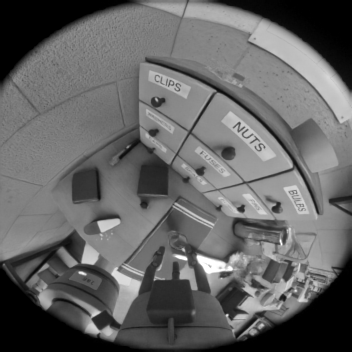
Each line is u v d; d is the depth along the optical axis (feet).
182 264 0.826
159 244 0.866
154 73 0.359
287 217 0.440
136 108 1.109
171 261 0.819
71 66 0.248
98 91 0.578
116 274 1.763
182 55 0.564
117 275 1.756
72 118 0.598
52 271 1.241
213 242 0.990
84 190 0.817
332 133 0.250
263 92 0.489
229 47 0.324
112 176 0.997
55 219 1.274
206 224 1.043
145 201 0.997
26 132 0.318
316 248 0.720
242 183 0.600
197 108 0.416
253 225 0.857
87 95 0.536
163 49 0.500
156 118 0.661
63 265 1.491
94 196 0.826
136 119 1.301
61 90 0.340
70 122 0.611
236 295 0.590
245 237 0.878
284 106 0.450
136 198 0.985
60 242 2.018
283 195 0.393
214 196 0.970
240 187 0.620
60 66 0.197
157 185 1.015
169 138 0.758
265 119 0.290
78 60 0.242
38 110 0.308
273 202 0.476
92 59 0.297
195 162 0.774
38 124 0.372
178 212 1.023
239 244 1.041
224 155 0.452
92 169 0.962
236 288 0.694
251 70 0.403
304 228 0.887
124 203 0.939
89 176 0.880
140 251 0.796
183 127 0.600
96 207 0.852
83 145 0.943
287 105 0.426
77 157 0.995
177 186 1.129
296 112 0.407
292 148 0.276
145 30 0.247
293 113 0.431
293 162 0.580
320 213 0.261
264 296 0.679
